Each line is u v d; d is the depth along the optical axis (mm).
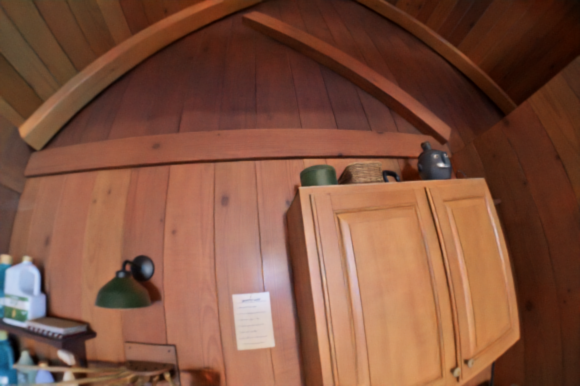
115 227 741
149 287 683
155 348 584
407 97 1203
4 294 398
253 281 762
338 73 1293
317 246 539
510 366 585
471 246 600
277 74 1210
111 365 522
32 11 409
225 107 1055
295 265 737
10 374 283
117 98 990
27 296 424
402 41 1742
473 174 995
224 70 1171
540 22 876
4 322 334
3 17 311
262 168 949
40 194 704
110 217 751
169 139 903
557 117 488
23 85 564
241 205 870
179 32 1181
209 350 633
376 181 709
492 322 497
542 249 577
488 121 1501
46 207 691
